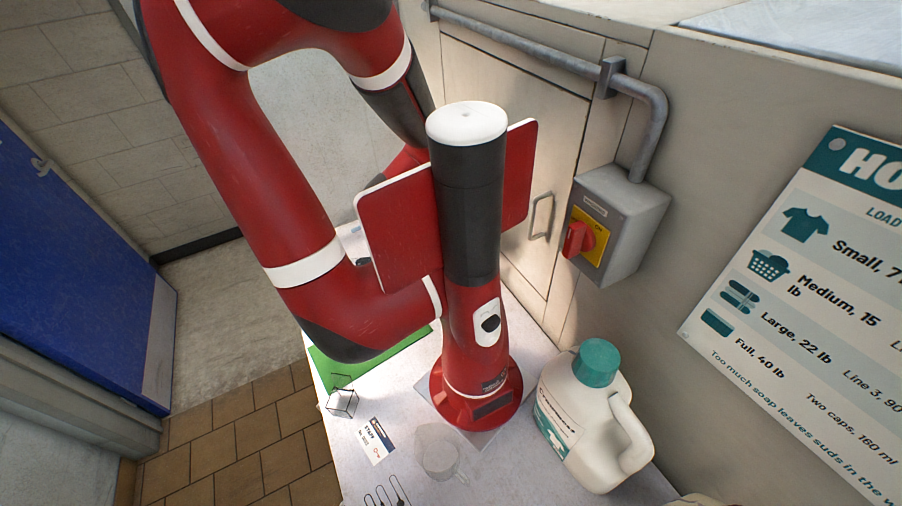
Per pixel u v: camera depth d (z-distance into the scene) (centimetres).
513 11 55.2
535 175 66.6
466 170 34.5
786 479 43.3
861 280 29.2
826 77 27.1
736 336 41.2
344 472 70.9
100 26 169.9
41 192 154.5
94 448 146.3
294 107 98.5
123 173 211.8
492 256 44.8
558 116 55.0
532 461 69.1
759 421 43.6
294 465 156.7
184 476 157.9
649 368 58.3
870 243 27.8
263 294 228.1
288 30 33.0
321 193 118.8
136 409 163.5
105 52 176.2
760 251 35.3
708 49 33.4
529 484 66.5
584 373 51.4
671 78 37.5
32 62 167.8
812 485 40.6
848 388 33.0
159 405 172.1
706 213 39.6
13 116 176.5
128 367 162.2
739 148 34.2
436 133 33.1
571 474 67.0
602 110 47.1
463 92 79.5
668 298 49.1
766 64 30.0
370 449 73.3
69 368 137.0
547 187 64.7
